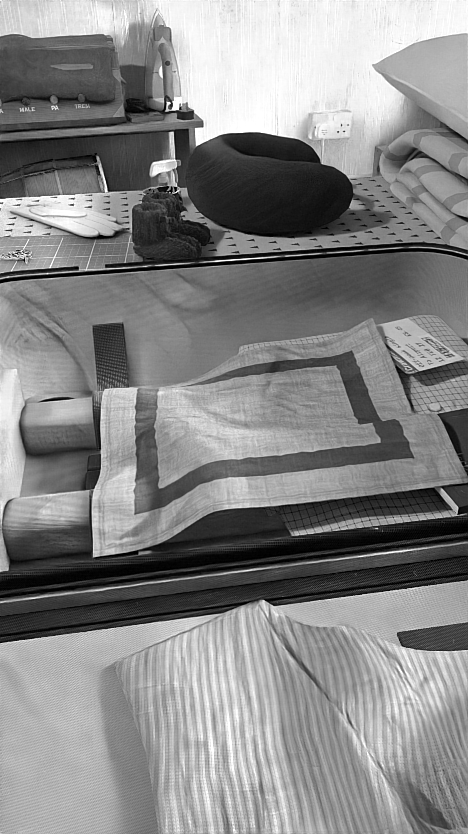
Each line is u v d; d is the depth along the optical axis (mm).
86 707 291
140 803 257
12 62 1892
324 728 267
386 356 591
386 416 541
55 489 547
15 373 577
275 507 467
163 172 2195
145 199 999
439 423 479
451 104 905
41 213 1125
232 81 2356
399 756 260
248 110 2418
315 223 1044
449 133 1089
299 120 2477
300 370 602
